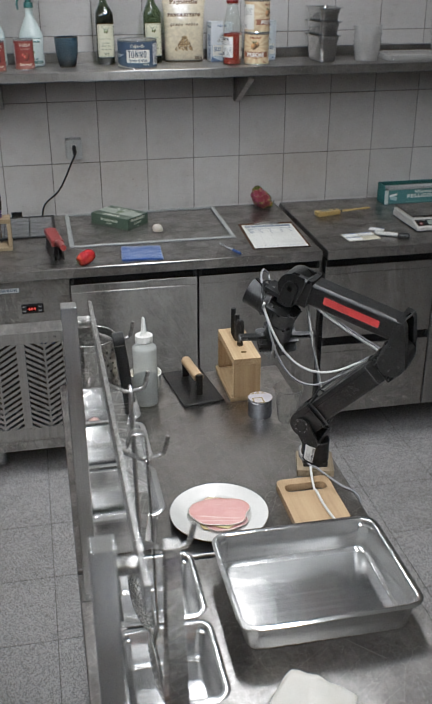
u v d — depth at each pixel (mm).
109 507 1775
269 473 1920
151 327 3303
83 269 3124
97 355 1228
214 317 3337
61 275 3117
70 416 1398
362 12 3632
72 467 1944
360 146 3882
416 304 3491
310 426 1861
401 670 1399
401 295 3459
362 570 1620
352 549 1674
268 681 1378
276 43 3617
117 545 1651
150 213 3743
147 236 3448
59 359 3286
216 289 3288
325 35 3414
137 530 841
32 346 3241
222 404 2208
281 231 3489
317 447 1885
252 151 3794
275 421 2129
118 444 986
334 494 1815
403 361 1689
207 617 1510
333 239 3406
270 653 1433
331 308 1736
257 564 1637
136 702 1339
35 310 3208
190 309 3303
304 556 1656
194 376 2215
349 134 3848
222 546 1612
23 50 3231
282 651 1437
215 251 3277
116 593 812
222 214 3725
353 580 1595
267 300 1796
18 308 3196
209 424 2117
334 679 1382
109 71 3248
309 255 3276
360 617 1442
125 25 3470
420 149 3945
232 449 2012
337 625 1441
